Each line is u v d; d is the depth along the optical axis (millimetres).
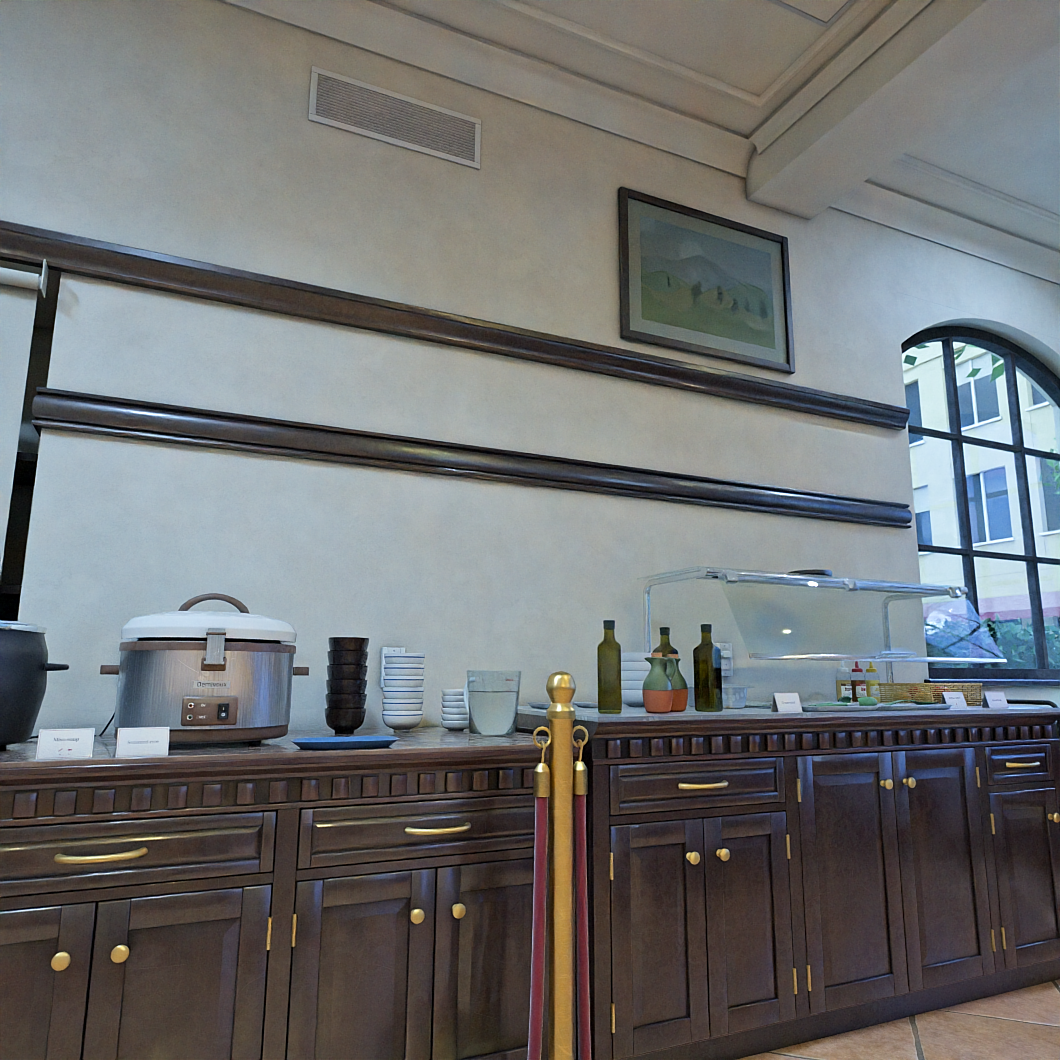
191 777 1525
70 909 1417
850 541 3283
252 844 1561
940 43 2518
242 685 1691
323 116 2576
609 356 2848
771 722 2091
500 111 2884
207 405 2277
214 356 2308
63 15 2284
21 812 1405
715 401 3095
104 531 2112
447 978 1677
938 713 2361
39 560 2037
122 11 2358
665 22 2709
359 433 2437
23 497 2432
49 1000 1389
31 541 2037
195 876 1509
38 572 2032
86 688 2036
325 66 2613
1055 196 3675
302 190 2508
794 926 2054
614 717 1893
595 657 2683
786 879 2066
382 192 2627
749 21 2703
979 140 3295
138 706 1645
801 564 3147
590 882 1849
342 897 1615
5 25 2213
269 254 2428
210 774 1535
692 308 3106
